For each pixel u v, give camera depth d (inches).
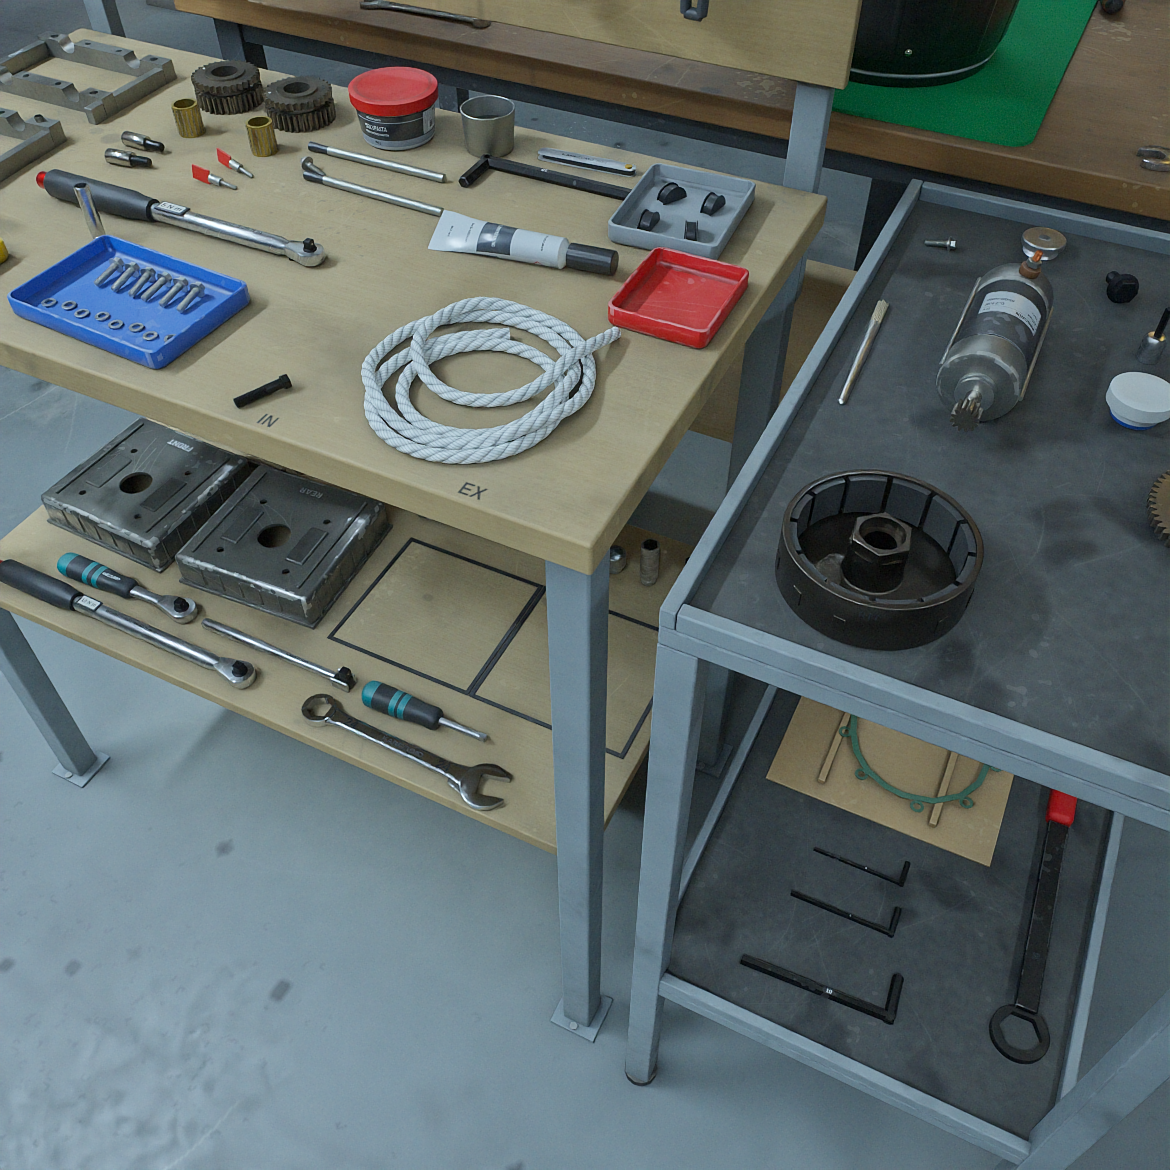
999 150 41.89
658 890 38.28
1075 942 45.30
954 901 46.54
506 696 48.02
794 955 44.97
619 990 55.98
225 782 64.38
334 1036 54.48
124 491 56.99
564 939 48.15
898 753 51.41
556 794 39.42
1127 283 36.95
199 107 44.58
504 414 31.34
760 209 39.00
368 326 34.28
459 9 40.70
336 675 48.41
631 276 34.84
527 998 55.72
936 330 36.70
